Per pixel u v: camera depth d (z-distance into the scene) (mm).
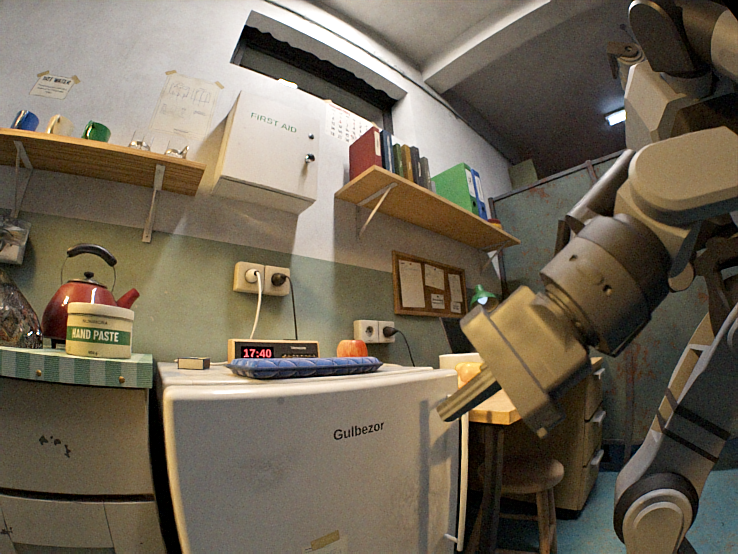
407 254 1361
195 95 862
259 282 800
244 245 915
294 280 1006
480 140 2303
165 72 791
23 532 145
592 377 1078
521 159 2953
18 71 431
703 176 110
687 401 254
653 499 233
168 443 253
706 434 222
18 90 445
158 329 712
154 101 766
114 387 286
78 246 464
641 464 299
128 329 351
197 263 813
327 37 1362
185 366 509
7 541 122
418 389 481
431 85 1946
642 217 157
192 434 267
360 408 404
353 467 377
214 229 860
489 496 502
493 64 1871
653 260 143
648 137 307
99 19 607
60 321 382
